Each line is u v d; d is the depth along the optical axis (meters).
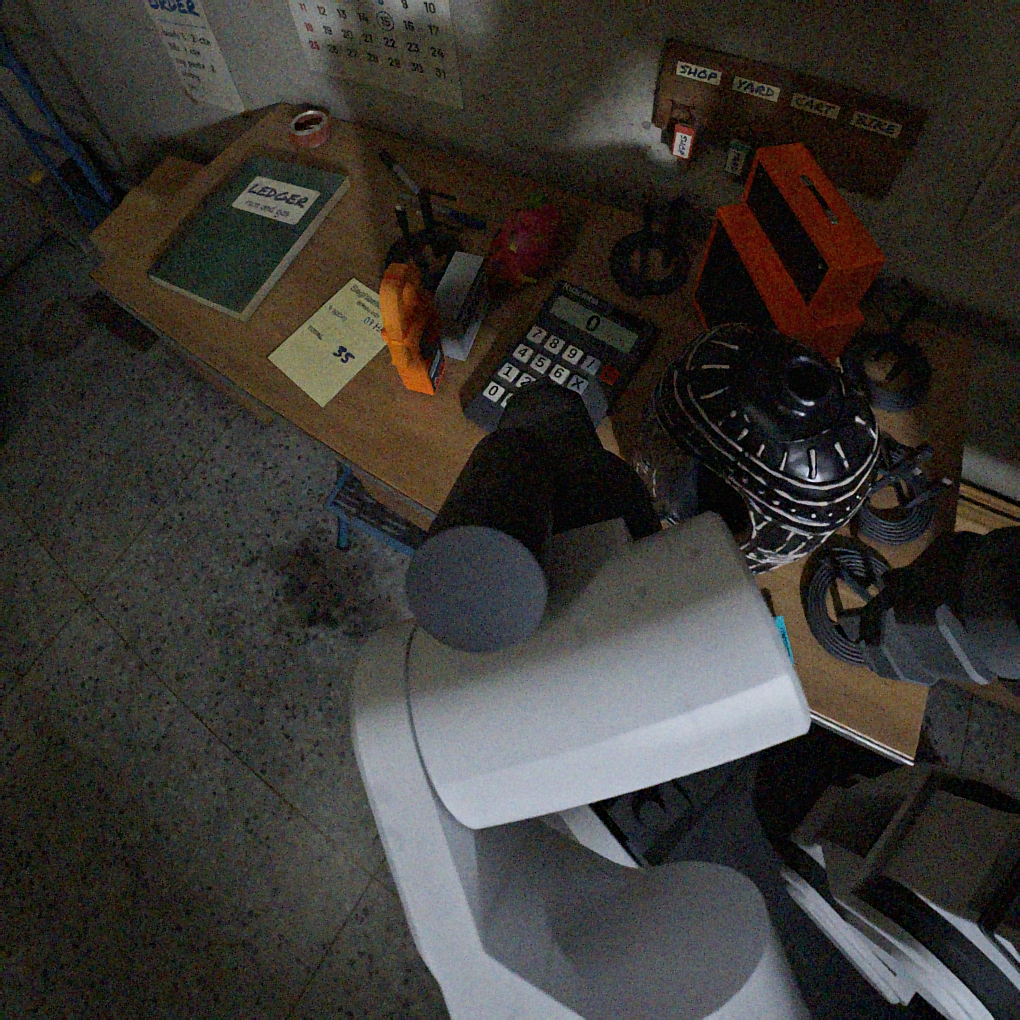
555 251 0.691
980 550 0.259
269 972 0.755
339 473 1.386
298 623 1.163
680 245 0.719
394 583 1.204
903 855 0.405
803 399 0.326
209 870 0.862
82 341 1.740
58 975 0.747
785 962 0.109
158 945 0.782
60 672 1.109
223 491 1.379
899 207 0.543
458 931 0.113
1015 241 0.487
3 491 1.418
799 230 0.450
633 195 0.755
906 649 0.287
